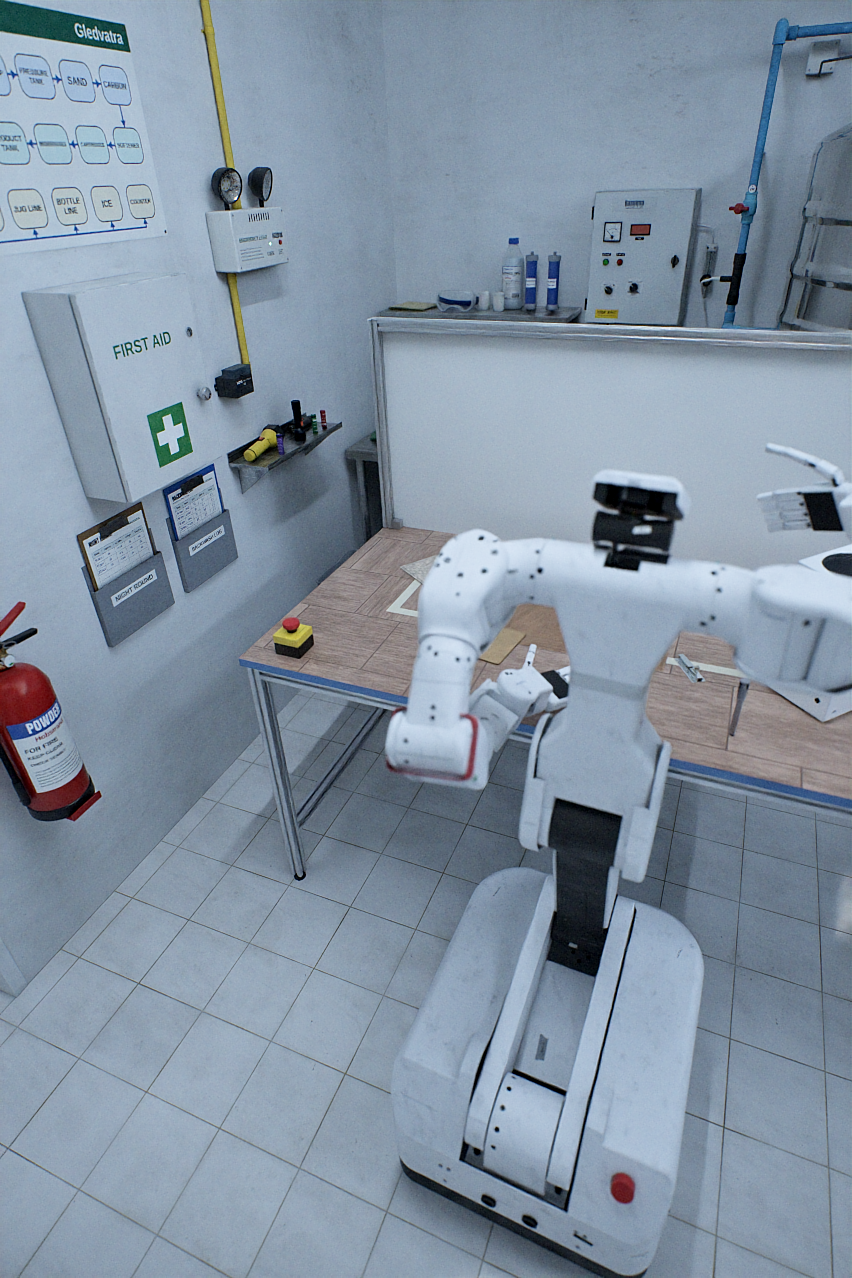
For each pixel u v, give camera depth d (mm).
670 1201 1178
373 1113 1613
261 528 2497
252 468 2239
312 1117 1610
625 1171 1202
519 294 2827
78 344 1541
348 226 2650
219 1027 1788
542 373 1897
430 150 2763
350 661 1682
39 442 1637
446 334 1941
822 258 1837
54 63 1503
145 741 2151
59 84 1521
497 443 2047
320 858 2222
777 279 2555
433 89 2654
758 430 1768
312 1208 1468
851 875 2105
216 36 1897
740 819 2298
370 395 3048
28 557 1666
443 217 2870
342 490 2977
